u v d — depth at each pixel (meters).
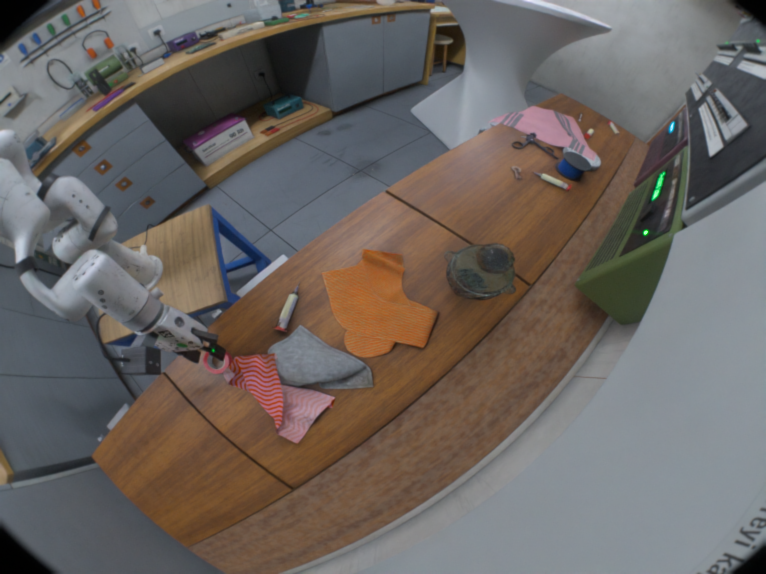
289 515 0.390
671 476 0.054
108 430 0.615
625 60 1.081
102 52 0.420
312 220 1.306
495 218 0.620
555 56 1.485
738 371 0.063
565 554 0.052
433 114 1.480
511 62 0.886
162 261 0.635
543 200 0.646
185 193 1.216
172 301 0.599
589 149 0.696
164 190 1.089
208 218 0.678
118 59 0.483
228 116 1.227
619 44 0.967
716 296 0.108
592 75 1.445
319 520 0.390
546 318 0.546
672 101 1.112
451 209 0.624
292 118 1.448
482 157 0.687
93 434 0.531
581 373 0.492
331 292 0.552
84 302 0.265
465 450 0.456
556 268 0.583
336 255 0.581
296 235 1.279
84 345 0.868
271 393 0.467
